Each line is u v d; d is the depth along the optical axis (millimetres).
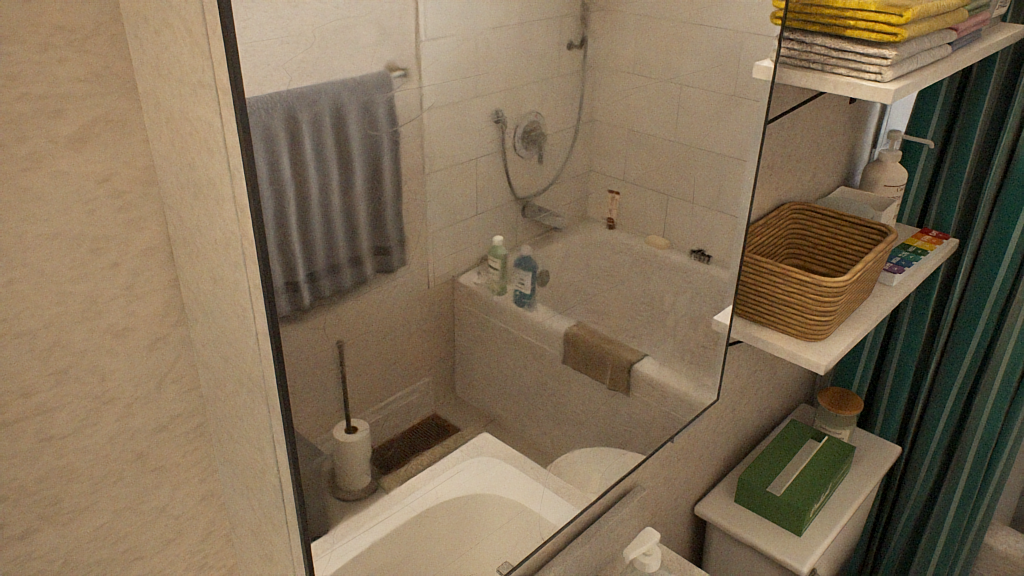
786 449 1447
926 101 1347
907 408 1694
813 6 897
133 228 494
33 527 513
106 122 461
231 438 561
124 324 511
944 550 1606
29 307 465
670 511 1354
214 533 626
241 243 443
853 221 1190
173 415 561
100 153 464
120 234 489
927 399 1665
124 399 529
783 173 1218
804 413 1640
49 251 462
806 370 1662
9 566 510
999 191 1433
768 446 1453
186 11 393
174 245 511
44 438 498
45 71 429
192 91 419
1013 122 1286
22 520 506
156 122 465
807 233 1243
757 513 1381
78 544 541
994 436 1459
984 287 1414
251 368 492
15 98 423
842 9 878
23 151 435
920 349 1532
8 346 463
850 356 1594
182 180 467
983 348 1458
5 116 423
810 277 1016
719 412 1367
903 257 1258
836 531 1357
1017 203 1331
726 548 1395
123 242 492
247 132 400
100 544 554
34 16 417
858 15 864
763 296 1079
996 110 1365
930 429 1580
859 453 1533
